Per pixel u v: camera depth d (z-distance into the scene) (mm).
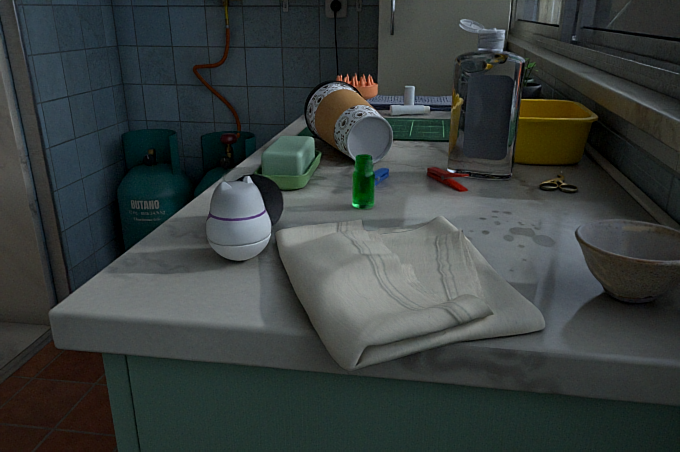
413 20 1765
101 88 2279
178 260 454
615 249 414
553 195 608
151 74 2395
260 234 434
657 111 555
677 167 529
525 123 701
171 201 2263
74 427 1561
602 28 1125
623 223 415
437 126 948
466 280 394
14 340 1971
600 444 360
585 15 1255
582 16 1257
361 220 491
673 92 635
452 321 327
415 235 474
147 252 469
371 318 330
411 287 380
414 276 395
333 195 610
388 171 677
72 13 2077
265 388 385
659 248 402
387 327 321
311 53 2263
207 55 2330
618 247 414
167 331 369
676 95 626
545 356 334
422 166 721
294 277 397
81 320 377
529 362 336
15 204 1906
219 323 364
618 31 1017
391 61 1817
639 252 410
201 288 408
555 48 1277
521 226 522
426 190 626
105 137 2321
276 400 387
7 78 1775
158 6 2294
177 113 2435
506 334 344
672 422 347
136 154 2377
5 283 2025
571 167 713
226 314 373
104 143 2316
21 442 1510
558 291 402
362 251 406
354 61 2247
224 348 367
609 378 332
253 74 2327
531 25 1686
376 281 377
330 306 346
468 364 343
